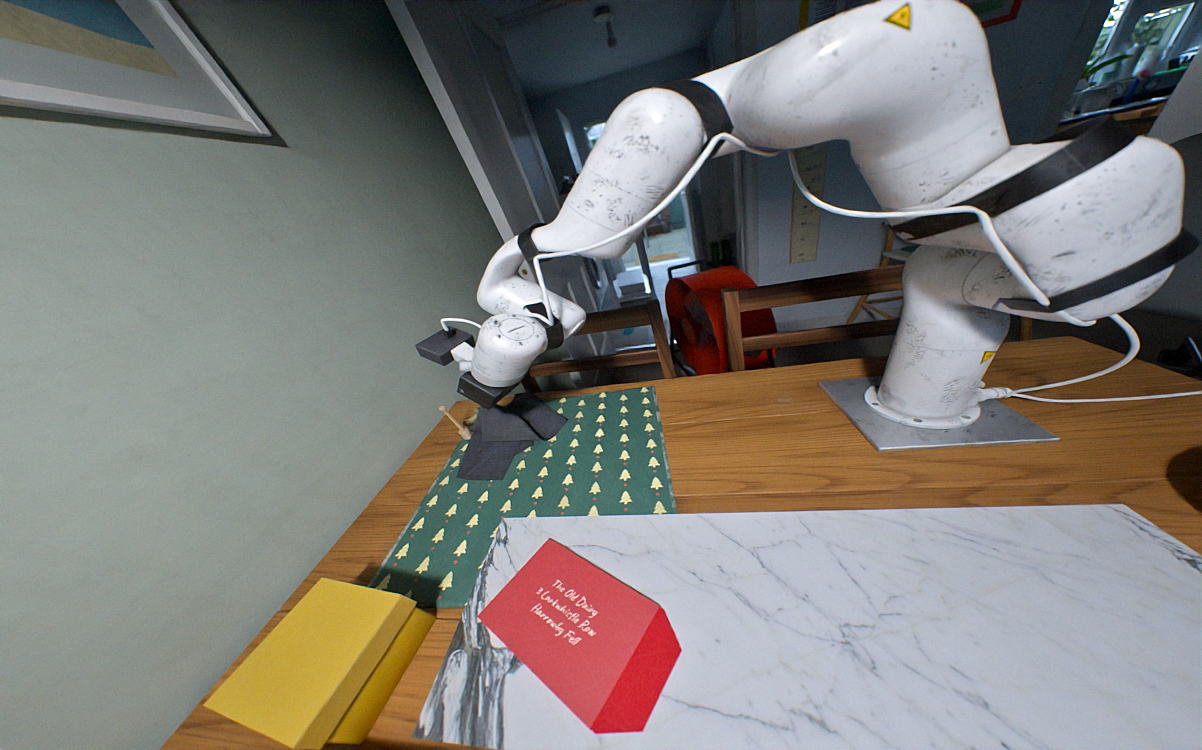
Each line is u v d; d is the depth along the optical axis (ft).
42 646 0.957
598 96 11.375
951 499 1.251
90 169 1.220
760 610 1.061
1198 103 6.012
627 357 2.846
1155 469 1.198
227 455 1.417
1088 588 0.948
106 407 1.147
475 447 2.119
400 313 2.495
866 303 6.191
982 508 1.195
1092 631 0.872
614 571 1.265
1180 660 0.801
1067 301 0.892
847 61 0.670
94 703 1.016
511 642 1.110
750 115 0.855
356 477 1.926
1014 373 1.760
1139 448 1.276
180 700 1.170
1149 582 0.933
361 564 1.536
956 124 0.798
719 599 1.111
